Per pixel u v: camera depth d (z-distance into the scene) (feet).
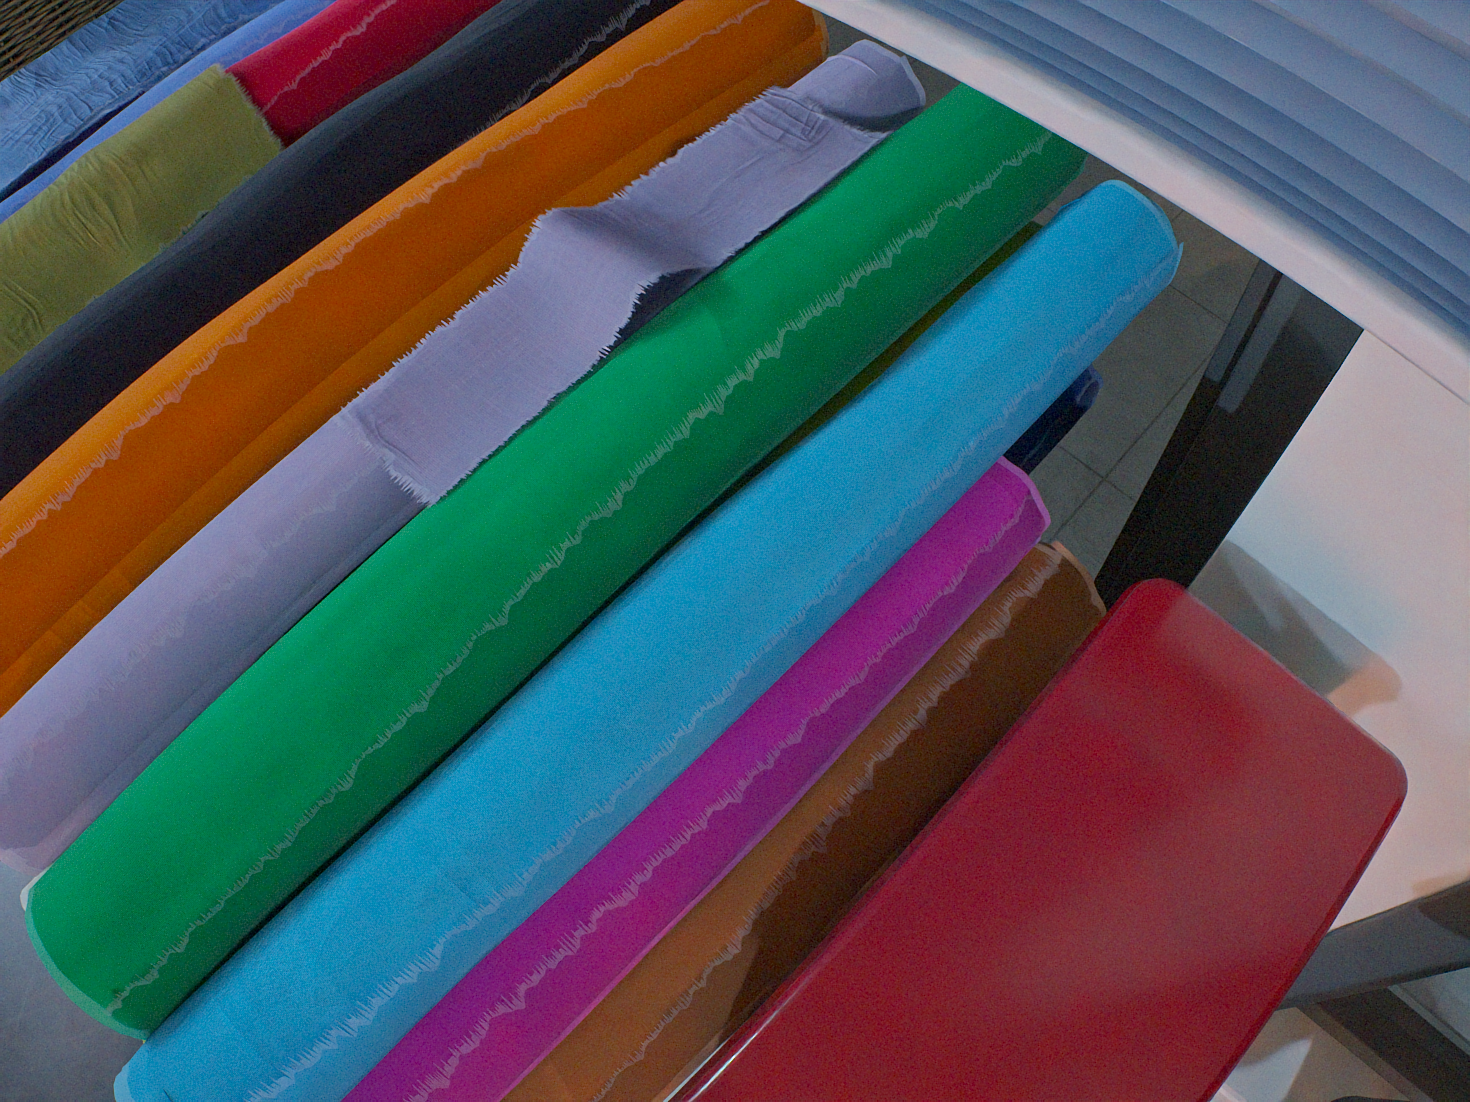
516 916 1.151
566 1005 1.258
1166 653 1.306
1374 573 1.299
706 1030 1.384
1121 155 0.976
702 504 1.404
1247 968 1.124
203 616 1.286
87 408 1.575
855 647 1.428
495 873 1.128
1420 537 1.192
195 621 1.282
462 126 1.857
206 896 1.088
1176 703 1.276
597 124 1.756
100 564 1.418
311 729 1.147
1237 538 1.473
